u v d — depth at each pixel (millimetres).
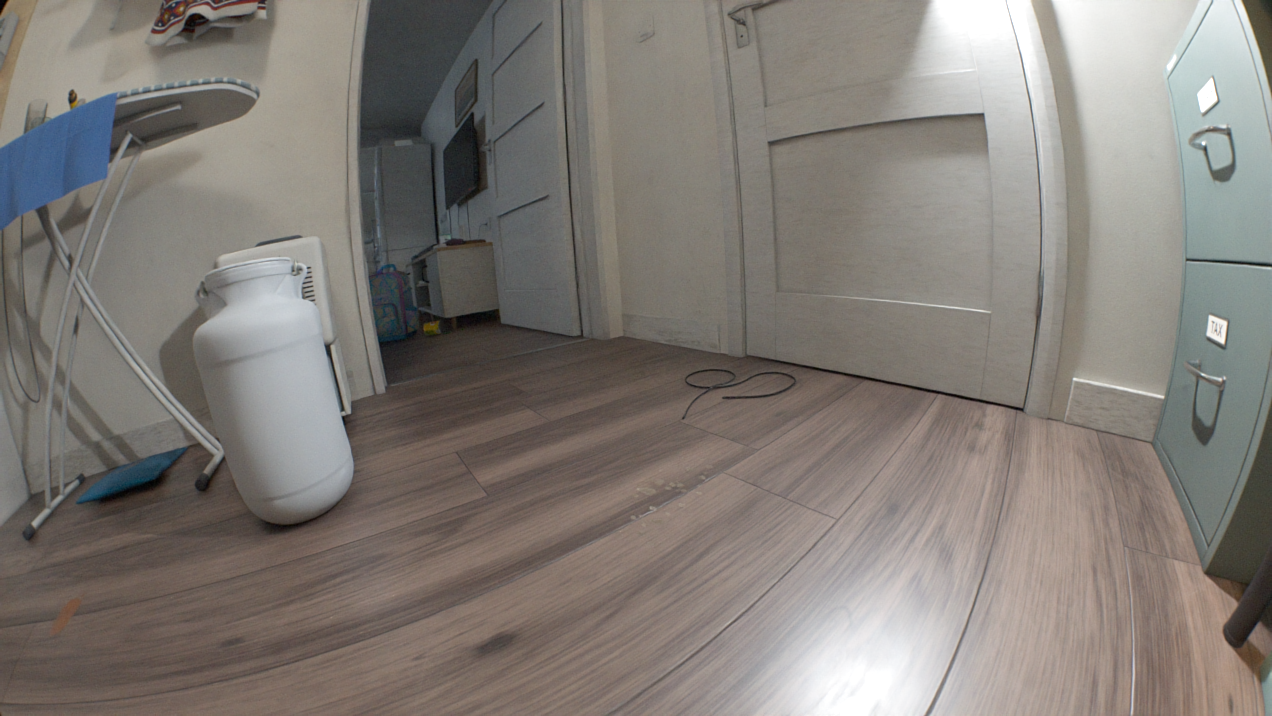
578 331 1717
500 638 310
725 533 453
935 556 350
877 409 754
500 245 2121
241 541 379
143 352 560
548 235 1717
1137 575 196
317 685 215
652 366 1191
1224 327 169
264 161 736
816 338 1022
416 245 3852
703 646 300
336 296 969
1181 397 289
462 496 554
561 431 777
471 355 1529
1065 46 356
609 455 670
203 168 606
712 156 1132
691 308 1353
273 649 234
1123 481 339
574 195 1537
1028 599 250
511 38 1623
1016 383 640
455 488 576
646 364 1217
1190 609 112
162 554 290
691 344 1371
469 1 2030
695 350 1347
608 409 878
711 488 551
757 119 983
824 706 222
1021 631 221
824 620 307
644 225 1439
